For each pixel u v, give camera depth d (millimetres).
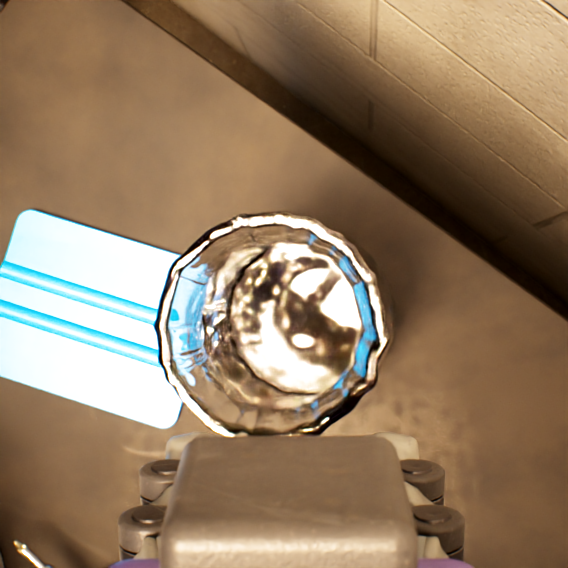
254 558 135
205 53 1543
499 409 524
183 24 1546
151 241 535
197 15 1493
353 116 1314
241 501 142
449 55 724
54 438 532
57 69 541
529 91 665
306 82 1334
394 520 137
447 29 670
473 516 522
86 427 532
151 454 530
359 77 1042
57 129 539
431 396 525
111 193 537
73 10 542
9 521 531
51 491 531
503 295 526
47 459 532
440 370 526
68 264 531
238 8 1181
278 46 1228
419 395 526
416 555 136
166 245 534
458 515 220
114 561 528
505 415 523
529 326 525
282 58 1292
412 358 527
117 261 530
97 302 527
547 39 552
